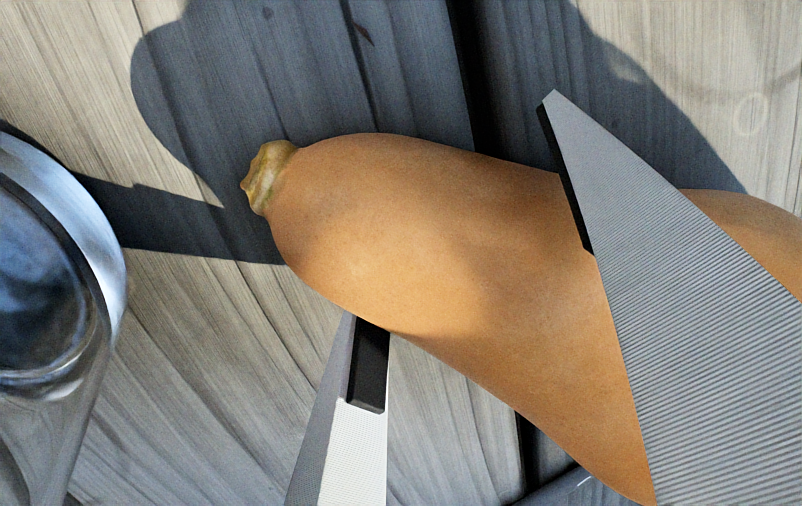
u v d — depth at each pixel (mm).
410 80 88
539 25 85
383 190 68
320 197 69
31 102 78
